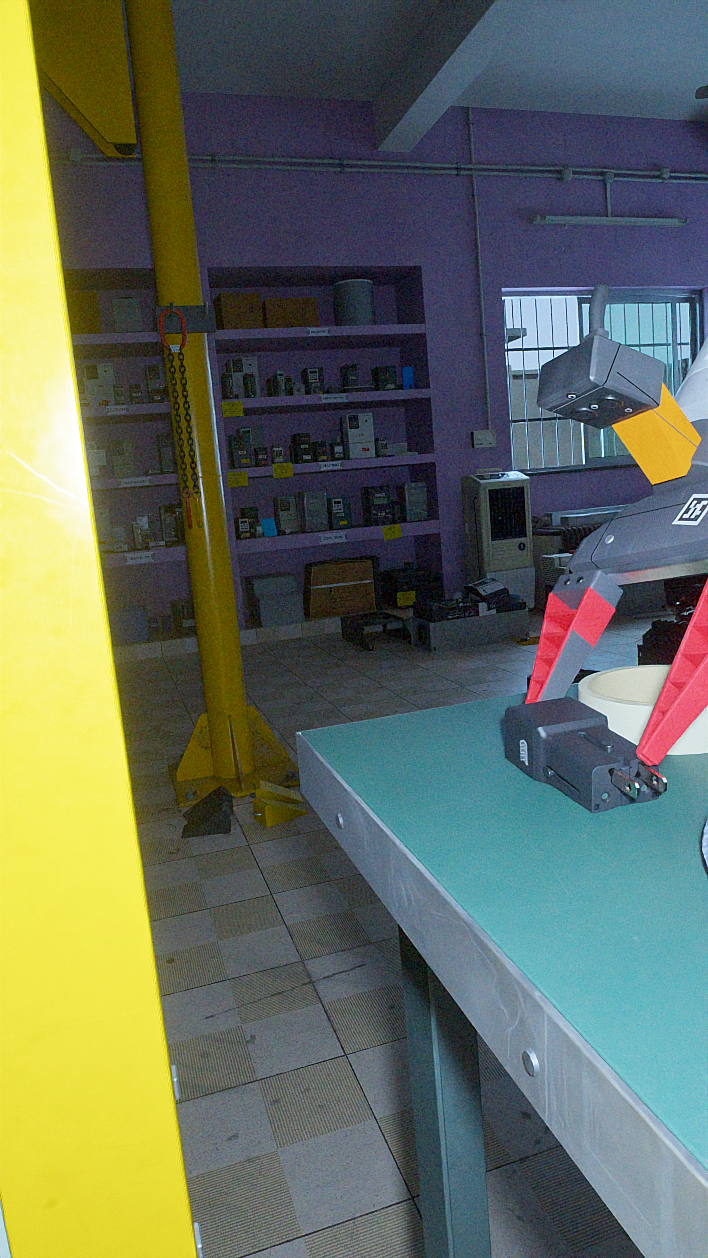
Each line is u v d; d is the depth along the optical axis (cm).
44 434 16.8
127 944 18.7
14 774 17.5
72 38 231.8
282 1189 110.4
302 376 557.4
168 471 526.7
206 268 490.7
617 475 593.4
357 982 156.1
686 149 577.5
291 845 220.1
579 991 22.1
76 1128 18.8
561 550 535.9
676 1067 18.9
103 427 531.4
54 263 16.5
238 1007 151.5
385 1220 104.2
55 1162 18.8
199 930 180.3
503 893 27.7
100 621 17.6
